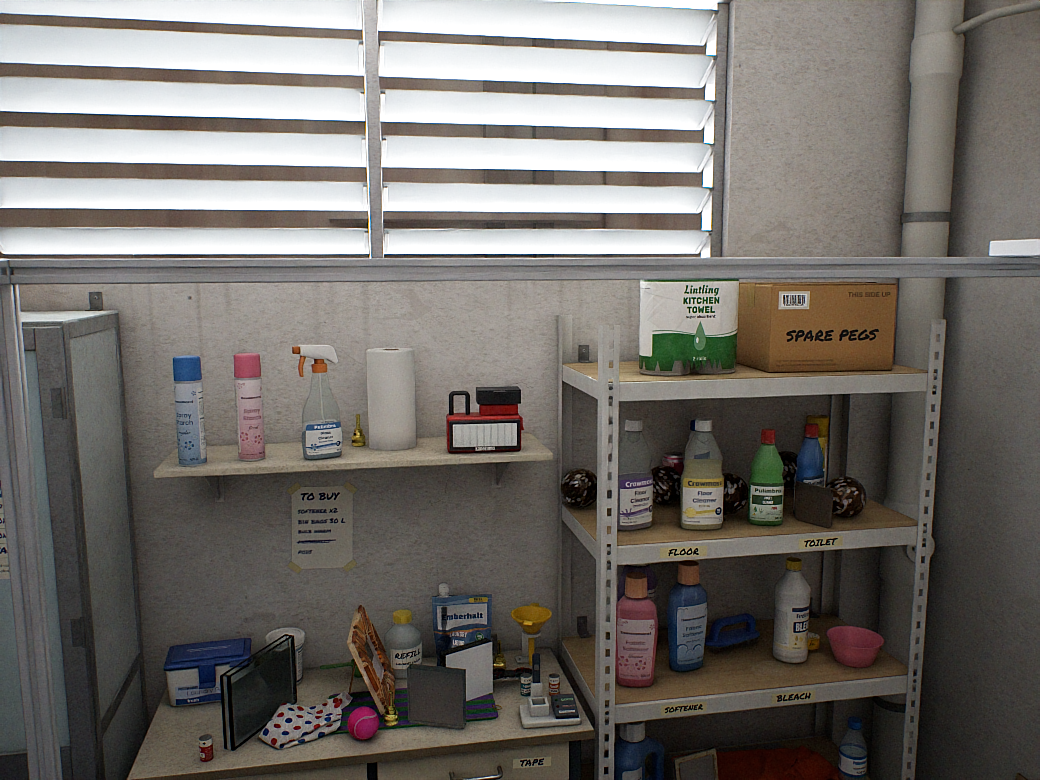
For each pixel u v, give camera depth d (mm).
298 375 2118
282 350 2103
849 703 2557
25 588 720
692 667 2121
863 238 2349
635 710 1965
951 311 2329
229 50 2034
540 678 2153
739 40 2205
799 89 2254
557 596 2332
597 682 1953
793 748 2460
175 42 1995
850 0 2245
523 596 2313
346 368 2138
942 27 2150
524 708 1975
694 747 2479
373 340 2140
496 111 2184
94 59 2019
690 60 2217
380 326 2139
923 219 2223
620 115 2246
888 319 2002
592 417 2277
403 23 2132
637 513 2006
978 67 2200
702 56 2207
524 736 1889
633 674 2033
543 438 2260
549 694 2065
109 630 1863
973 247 2239
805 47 2240
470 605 2206
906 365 2294
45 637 737
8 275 680
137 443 2070
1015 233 2096
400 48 2080
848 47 2262
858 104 2290
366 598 2233
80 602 1675
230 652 2047
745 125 2240
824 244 2330
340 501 2181
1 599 1654
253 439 1922
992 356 2185
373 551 2218
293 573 2187
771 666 2146
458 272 755
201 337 2063
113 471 1934
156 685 2163
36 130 1949
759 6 2202
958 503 2326
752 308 2070
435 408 2194
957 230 2295
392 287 2130
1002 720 2192
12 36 1933
